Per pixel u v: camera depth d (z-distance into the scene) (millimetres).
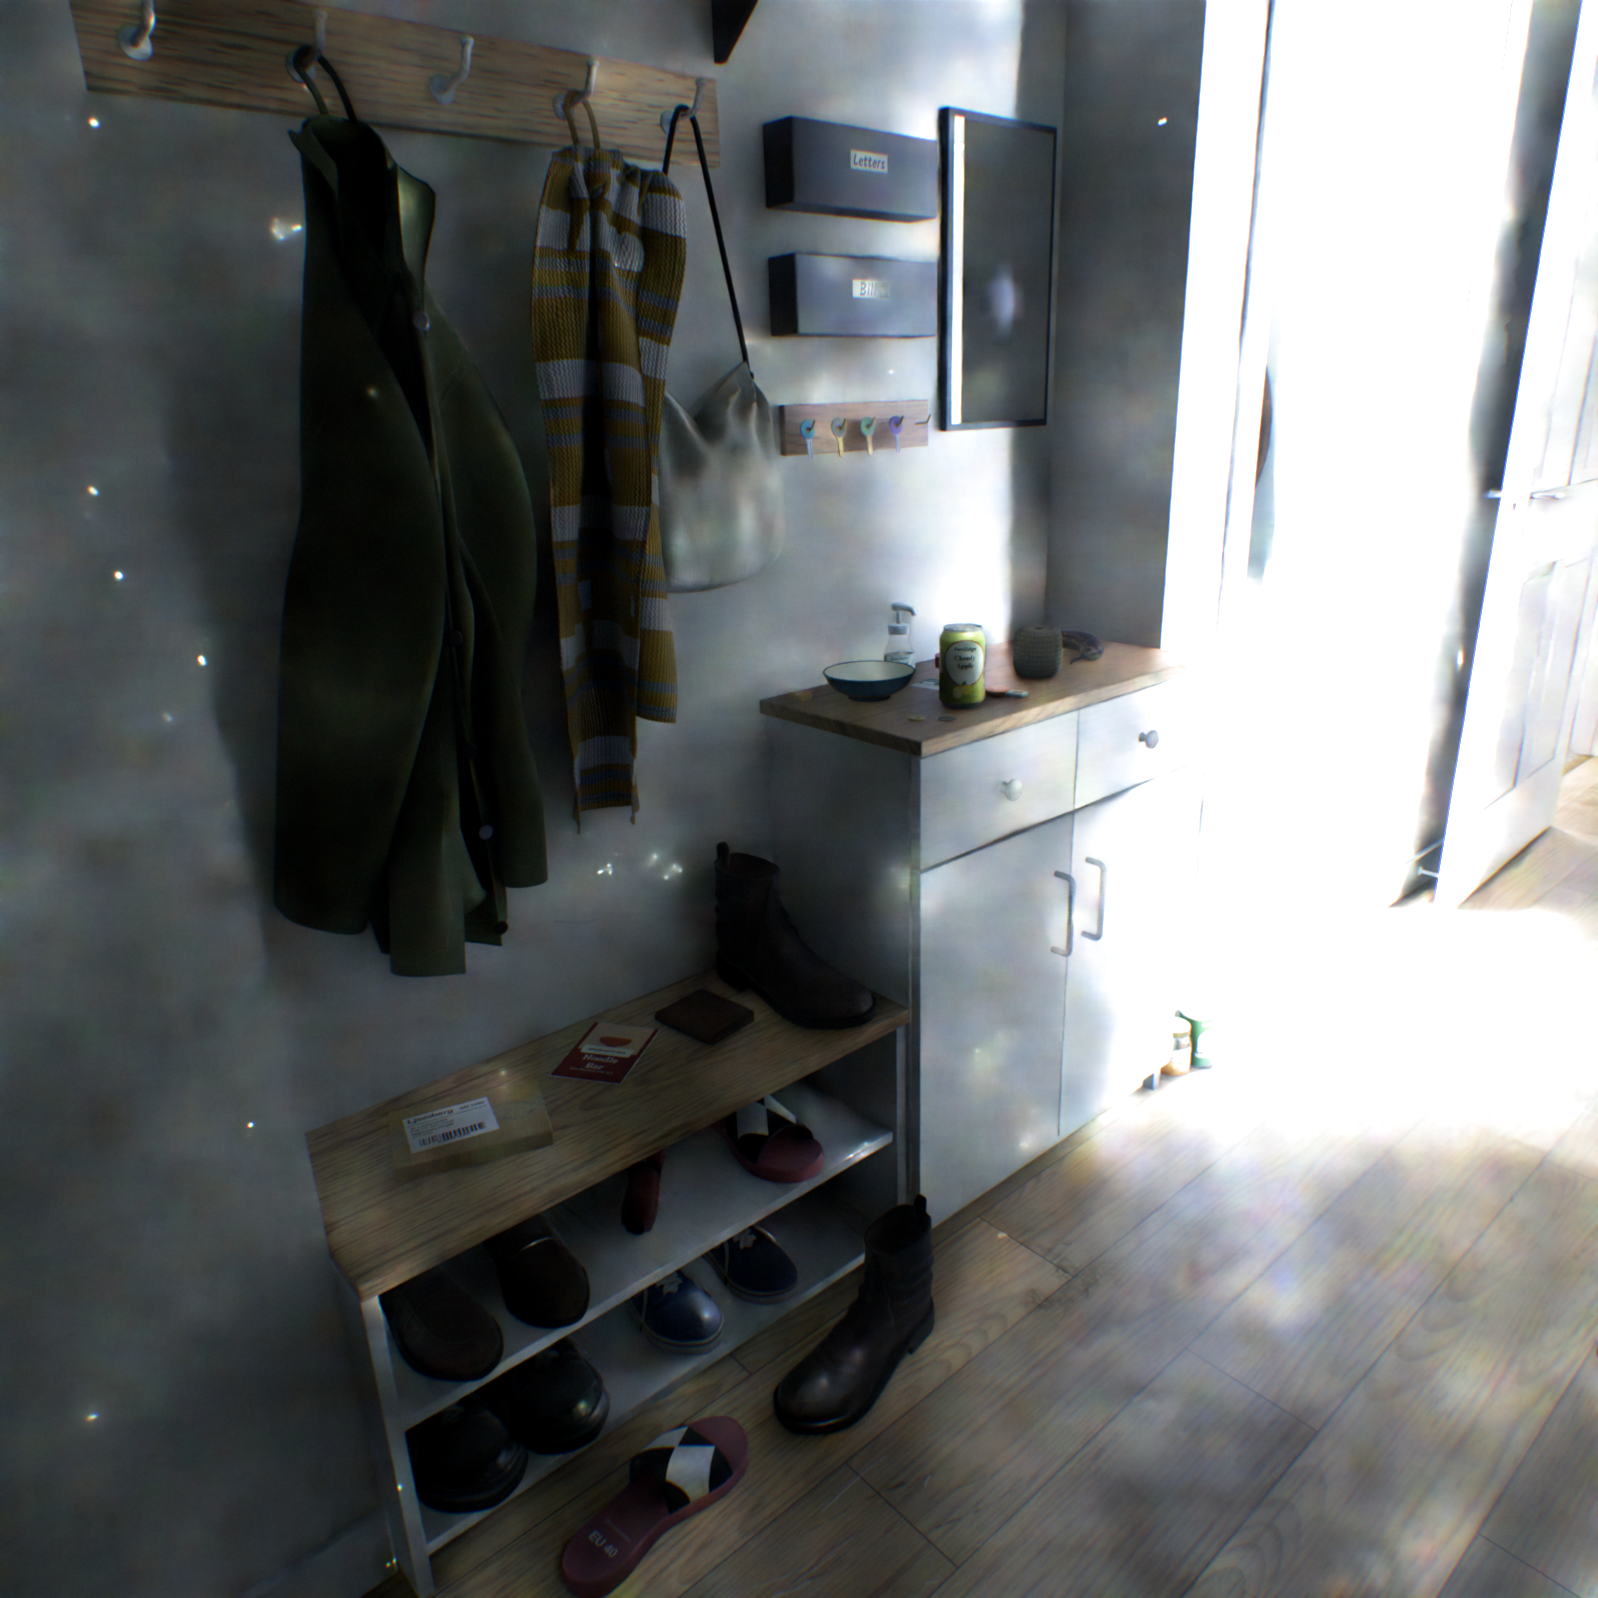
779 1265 1629
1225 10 1700
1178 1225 1845
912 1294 1579
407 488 1125
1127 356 1897
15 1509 1046
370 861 1236
